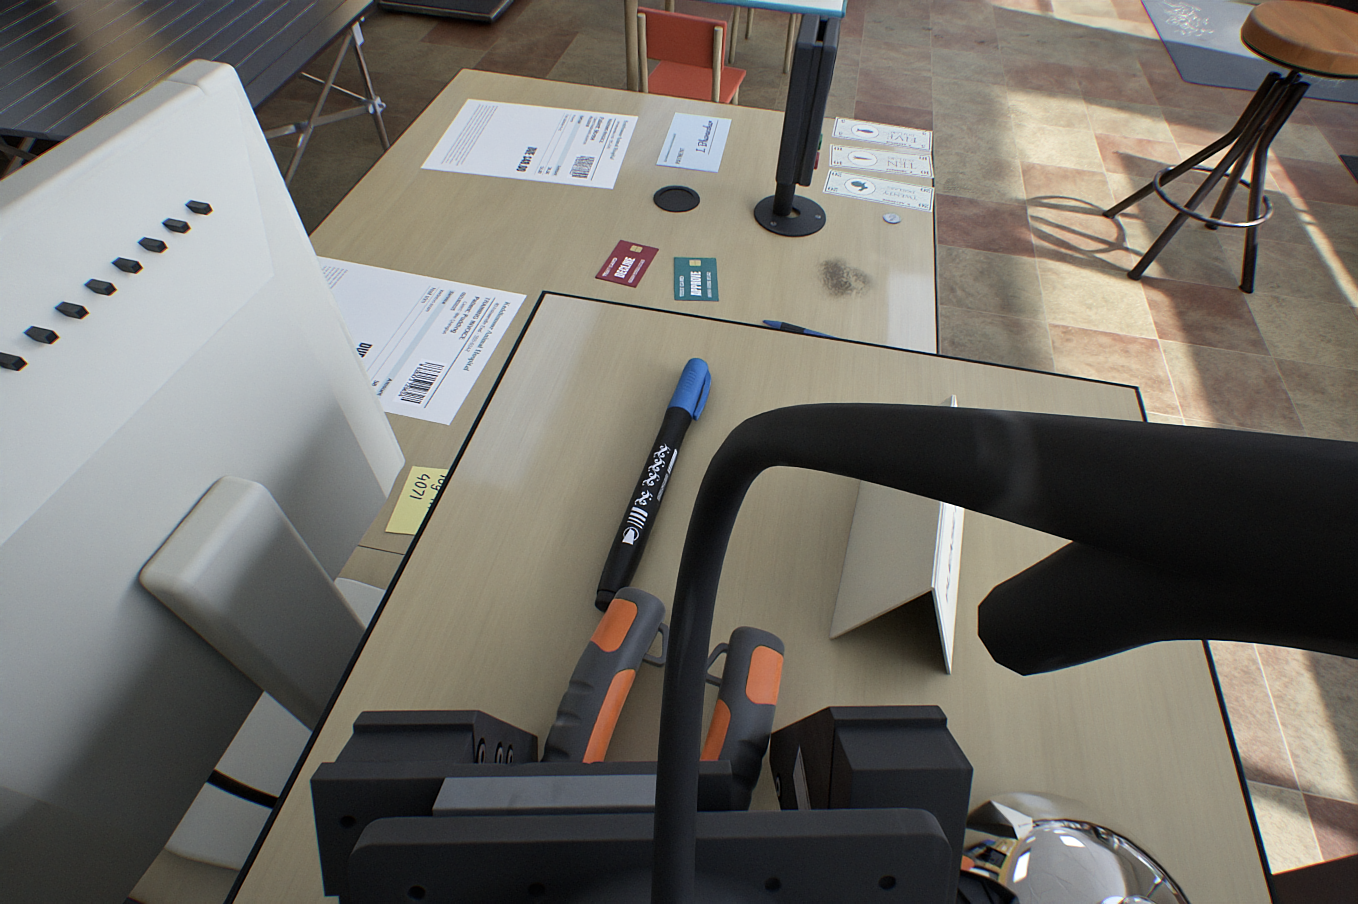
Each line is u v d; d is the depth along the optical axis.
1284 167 2.679
